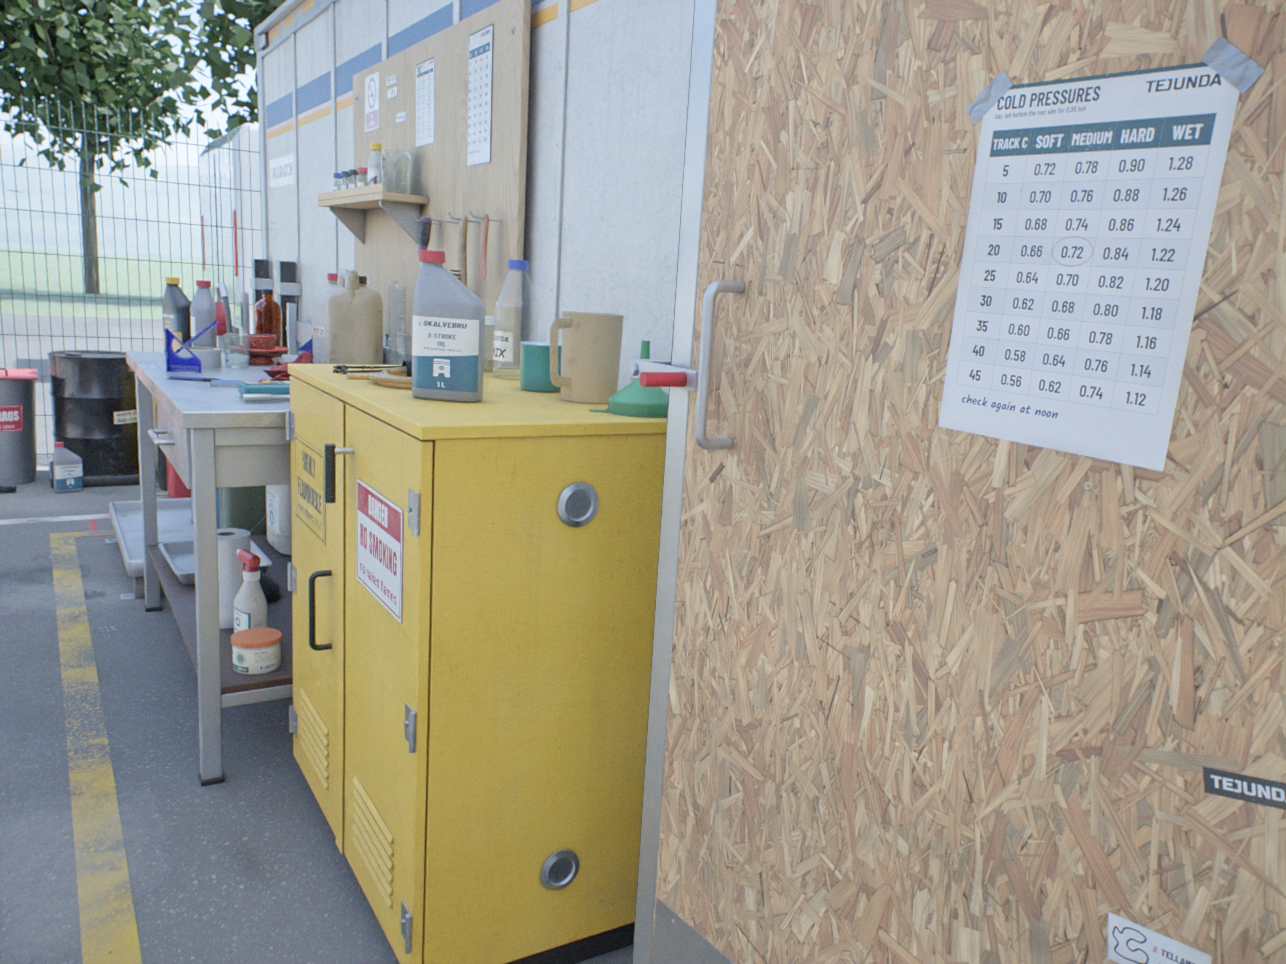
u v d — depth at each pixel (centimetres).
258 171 849.8
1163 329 77.8
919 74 93.9
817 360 106.6
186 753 234.3
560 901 163.6
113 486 491.0
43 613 317.7
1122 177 79.5
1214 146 74.1
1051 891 89.3
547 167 220.5
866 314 100.8
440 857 150.5
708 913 128.8
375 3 317.7
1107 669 83.5
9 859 191.4
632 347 193.2
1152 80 77.3
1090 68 81.0
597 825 164.3
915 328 96.2
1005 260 88.1
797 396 109.3
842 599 106.3
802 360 108.3
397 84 291.8
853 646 105.5
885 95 97.1
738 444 117.5
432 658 143.1
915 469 97.4
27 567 361.5
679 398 125.5
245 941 171.8
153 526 319.7
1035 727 89.2
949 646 95.8
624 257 193.9
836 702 108.1
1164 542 79.0
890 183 97.3
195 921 176.2
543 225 223.8
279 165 449.5
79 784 218.4
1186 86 75.4
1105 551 82.8
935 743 98.1
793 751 114.0
